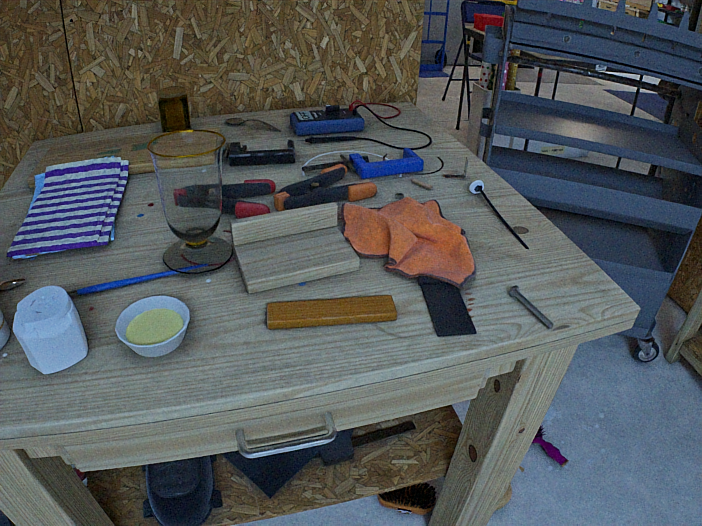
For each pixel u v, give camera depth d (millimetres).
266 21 993
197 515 799
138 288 562
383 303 539
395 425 1020
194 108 1059
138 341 475
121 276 579
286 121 1032
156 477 814
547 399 689
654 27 921
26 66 879
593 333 556
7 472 468
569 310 556
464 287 586
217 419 451
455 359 499
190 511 791
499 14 3354
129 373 455
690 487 1138
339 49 1075
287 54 1049
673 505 1099
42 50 873
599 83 4900
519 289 572
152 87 1002
